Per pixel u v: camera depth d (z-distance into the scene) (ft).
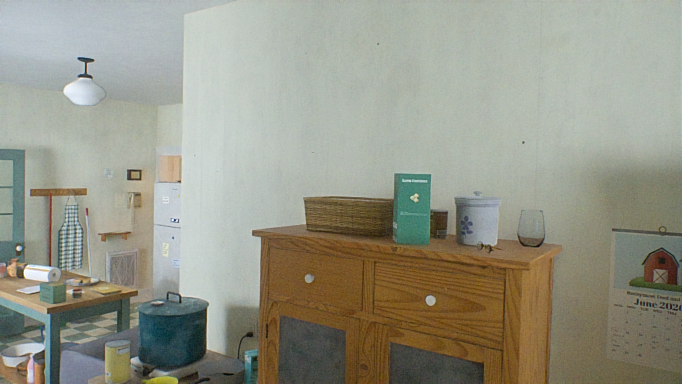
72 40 11.388
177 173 23.737
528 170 5.755
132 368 7.895
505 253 4.743
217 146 8.823
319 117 7.505
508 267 4.370
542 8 5.648
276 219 8.025
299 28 7.716
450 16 6.288
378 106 6.909
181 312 7.570
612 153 5.255
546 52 5.628
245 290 8.448
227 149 8.675
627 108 5.171
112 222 21.134
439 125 6.388
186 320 7.602
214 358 8.136
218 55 8.790
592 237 5.373
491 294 4.544
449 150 6.312
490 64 6.000
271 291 6.119
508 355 4.455
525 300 4.588
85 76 13.165
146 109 22.291
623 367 5.209
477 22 6.087
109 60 13.417
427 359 4.950
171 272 18.183
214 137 8.867
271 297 6.133
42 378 11.709
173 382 7.165
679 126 4.911
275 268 6.078
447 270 4.793
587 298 5.405
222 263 8.774
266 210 8.151
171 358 7.517
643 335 5.087
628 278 5.163
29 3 8.860
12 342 16.665
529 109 5.742
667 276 4.965
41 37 11.178
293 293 5.914
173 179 23.565
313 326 5.781
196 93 9.142
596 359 5.357
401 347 5.117
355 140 7.134
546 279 5.325
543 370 5.381
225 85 8.691
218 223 8.825
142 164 22.226
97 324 18.868
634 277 5.132
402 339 5.081
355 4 7.114
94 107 20.294
